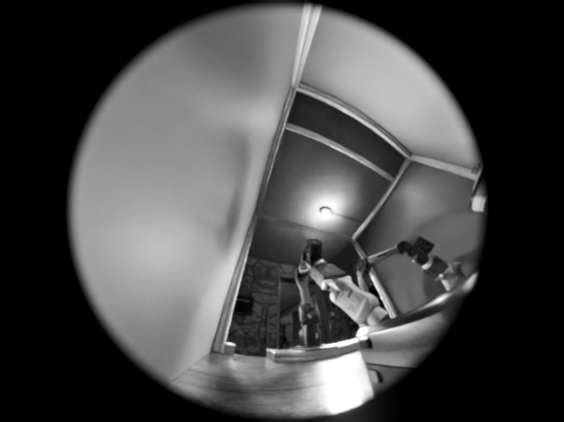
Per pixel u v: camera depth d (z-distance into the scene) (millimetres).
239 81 75
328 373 109
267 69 115
